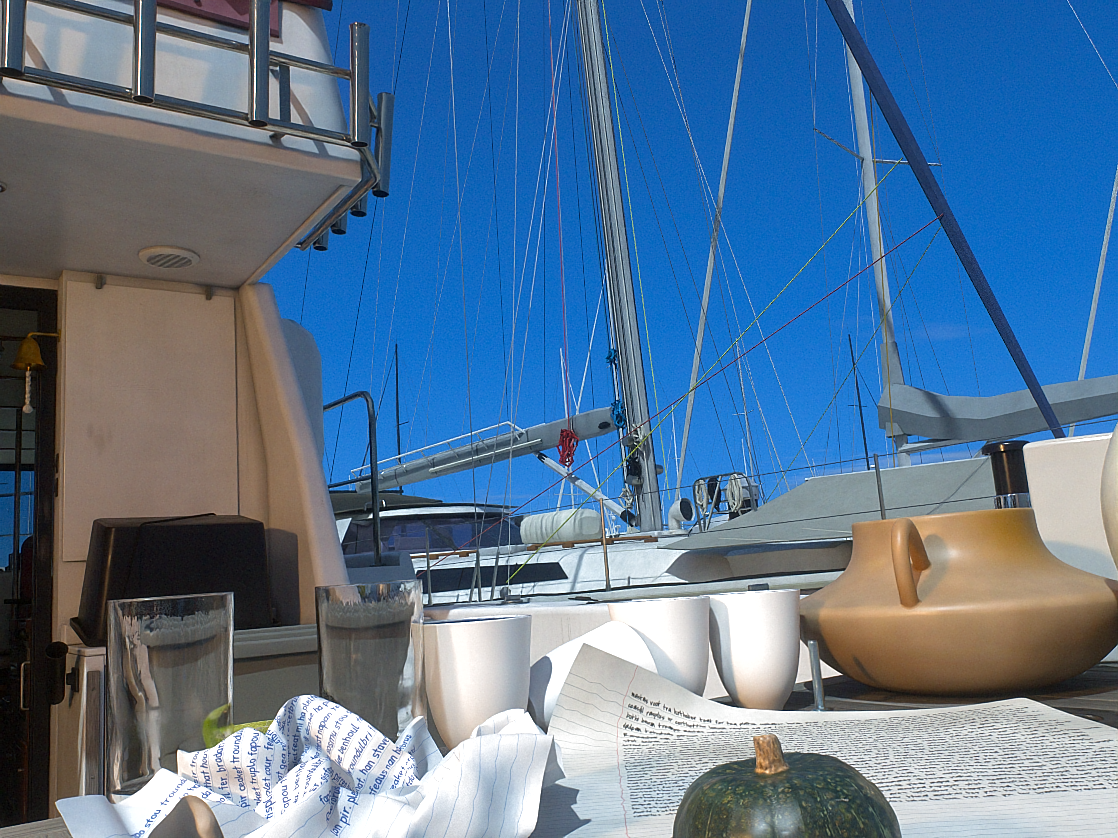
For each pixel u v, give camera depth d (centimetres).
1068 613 67.7
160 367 308.6
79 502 288.2
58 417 295.2
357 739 47.8
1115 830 38.2
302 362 341.3
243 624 270.5
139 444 300.7
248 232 278.9
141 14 204.0
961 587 70.9
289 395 307.3
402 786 46.8
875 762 53.3
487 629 60.7
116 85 204.6
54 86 198.5
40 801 279.9
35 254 284.0
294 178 244.9
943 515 75.5
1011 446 102.3
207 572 266.5
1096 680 78.7
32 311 331.0
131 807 44.9
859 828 28.7
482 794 39.2
